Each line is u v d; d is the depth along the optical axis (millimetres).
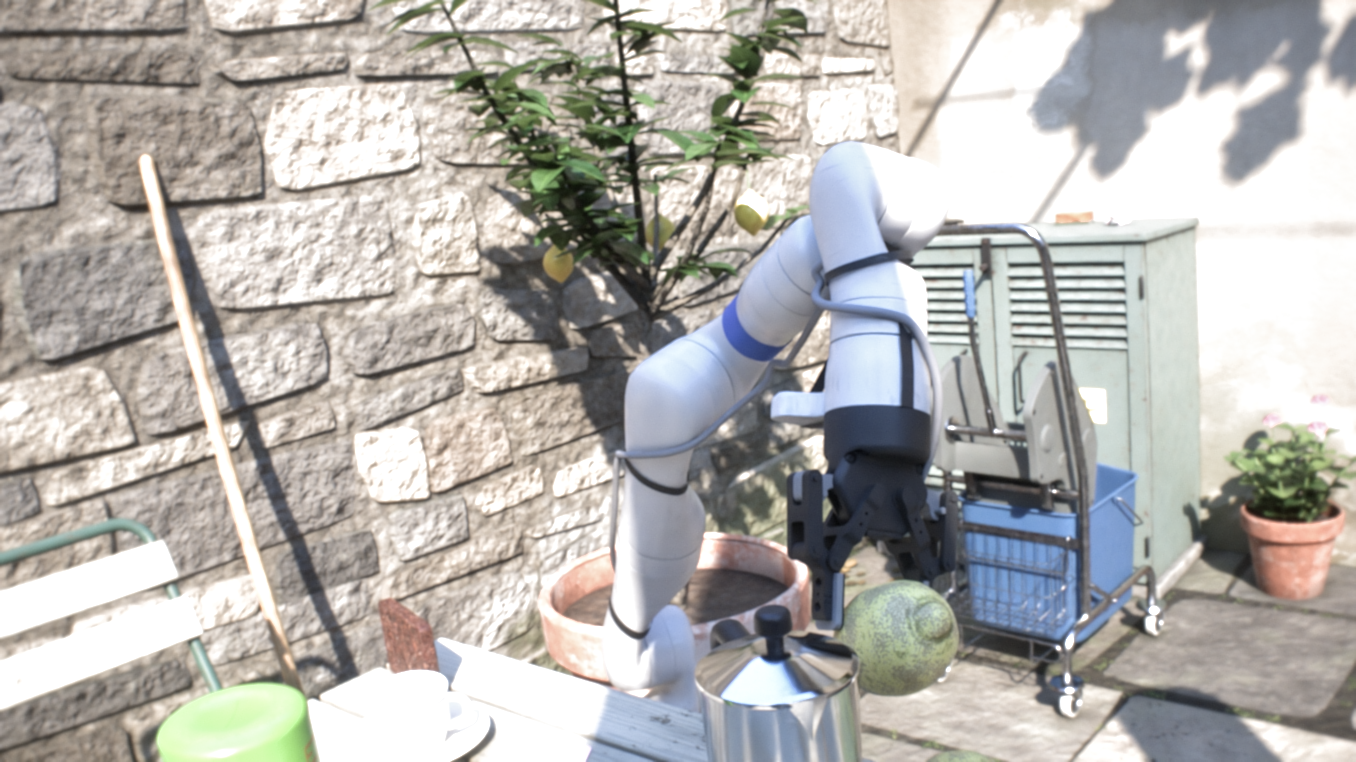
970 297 2053
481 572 2225
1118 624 2529
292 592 1903
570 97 1980
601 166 2006
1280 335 2688
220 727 495
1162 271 2588
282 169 1858
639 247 1729
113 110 1628
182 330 1661
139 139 1662
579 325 2381
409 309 2074
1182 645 2377
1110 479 2426
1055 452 2104
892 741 2135
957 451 2238
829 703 562
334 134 1929
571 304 2364
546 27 2282
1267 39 2562
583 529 2431
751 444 2849
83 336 1613
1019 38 3004
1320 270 2590
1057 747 2034
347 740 859
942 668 680
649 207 2543
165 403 1717
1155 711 2113
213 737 481
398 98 2025
